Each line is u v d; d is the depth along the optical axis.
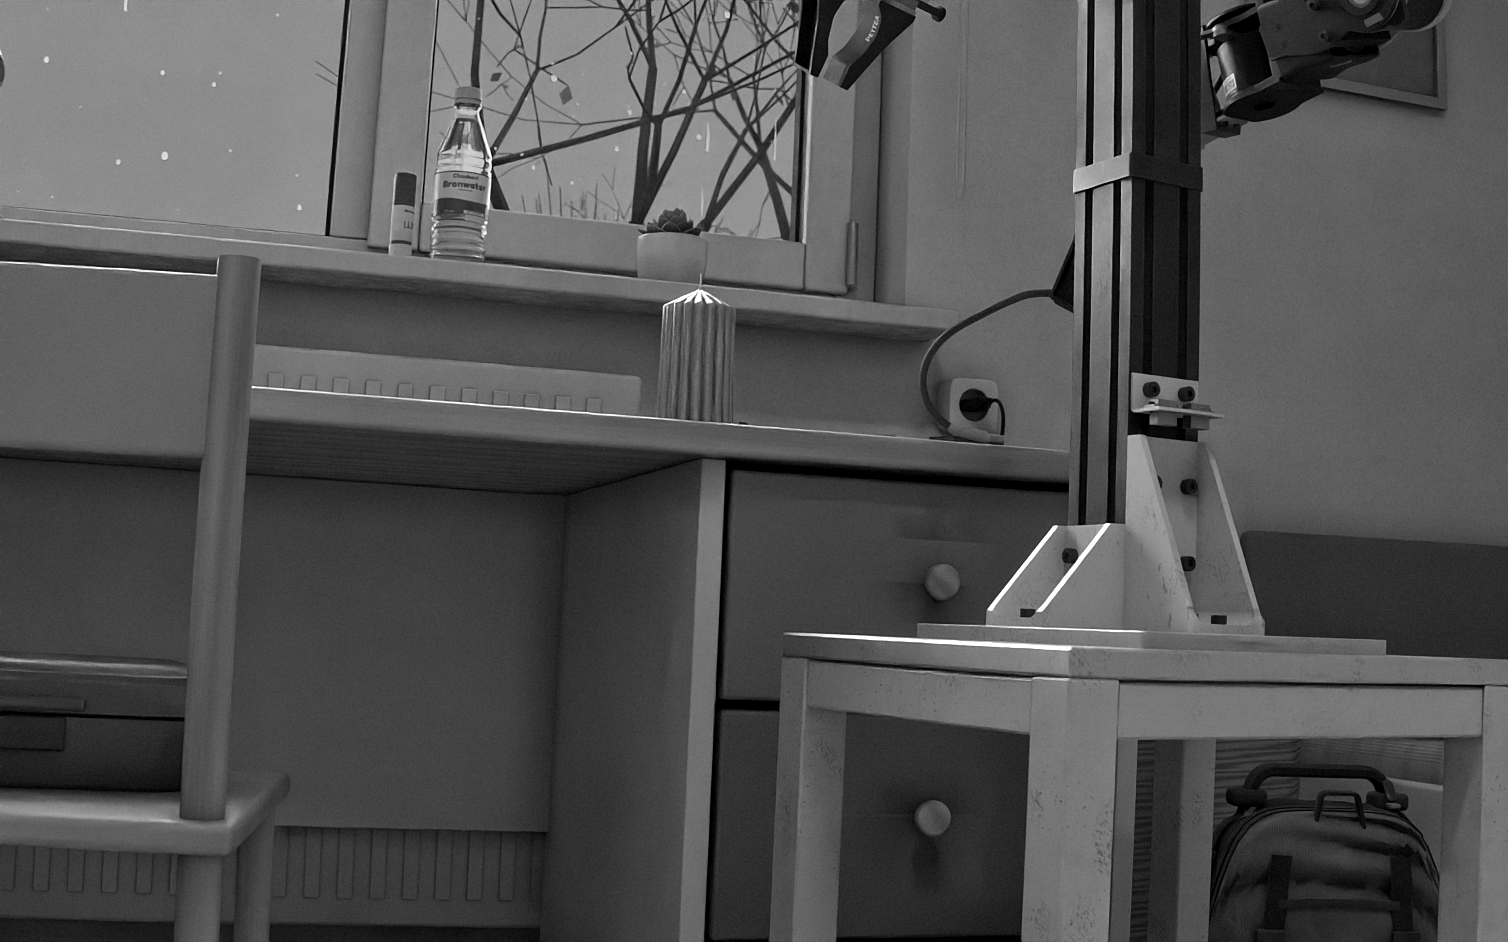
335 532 1.754
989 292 2.173
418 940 1.908
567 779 1.714
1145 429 1.132
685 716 1.311
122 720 0.992
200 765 0.896
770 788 1.311
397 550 1.770
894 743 1.342
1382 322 2.345
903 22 1.419
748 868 1.301
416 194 2.055
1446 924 1.060
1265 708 0.968
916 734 1.348
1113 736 0.916
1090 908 0.902
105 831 0.877
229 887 1.746
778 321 2.037
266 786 1.078
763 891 1.303
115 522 1.692
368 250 2.055
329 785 1.731
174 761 1.006
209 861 0.894
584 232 2.110
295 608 1.736
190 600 1.707
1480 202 2.413
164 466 1.688
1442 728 1.034
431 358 1.966
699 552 1.313
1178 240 1.147
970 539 1.374
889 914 1.330
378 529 1.766
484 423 1.254
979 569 1.375
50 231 1.761
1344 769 1.553
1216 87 1.446
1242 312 2.279
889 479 1.444
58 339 0.908
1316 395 2.303
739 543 1.320
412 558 1.774
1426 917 1.479
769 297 1.983
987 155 2.189
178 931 0.889
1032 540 1.390
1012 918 1.359
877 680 1.077
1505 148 2.435
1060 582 1.089
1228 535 1.101
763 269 2.172
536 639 1.804
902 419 2.125
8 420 0.901
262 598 1.727
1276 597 2.202
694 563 1.317
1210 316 2.264
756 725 1.312
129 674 1.000
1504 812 1.054
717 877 1.294
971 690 0.986
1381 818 1.492
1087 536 1.134
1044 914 0.904
